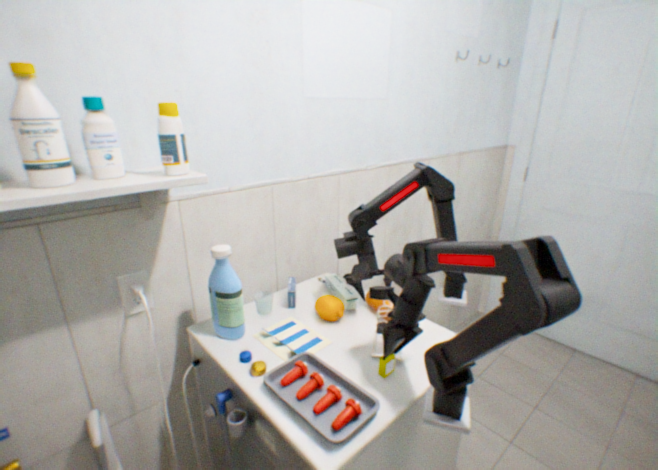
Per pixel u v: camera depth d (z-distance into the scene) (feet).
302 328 3.325
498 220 7.949
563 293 1.584
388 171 5.019
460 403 2.271
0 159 2.318
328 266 4.702
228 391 2.876
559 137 6.763
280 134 3.691
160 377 3.139
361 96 4.315
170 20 2.754
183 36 2.844
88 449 3.199
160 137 2.443
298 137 3.853
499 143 7.207
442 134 5.724
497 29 5.999
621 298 6.627
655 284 6.215
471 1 5.299
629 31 5.708
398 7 4.335
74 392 2.987
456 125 5.934
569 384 6.506
